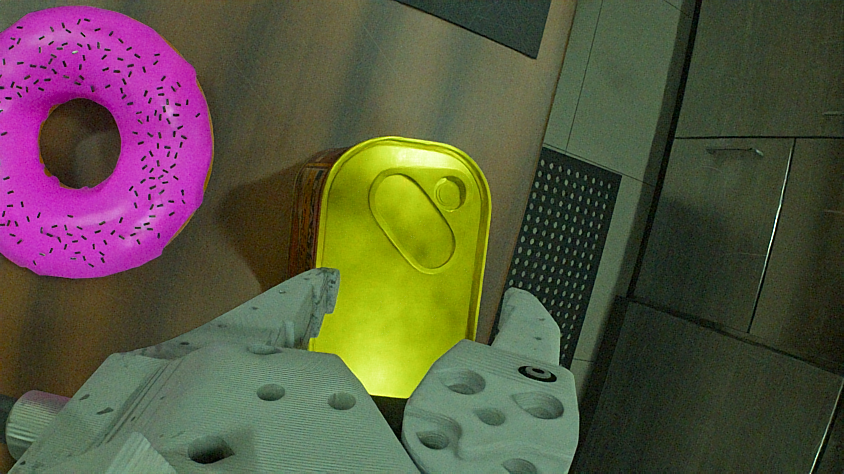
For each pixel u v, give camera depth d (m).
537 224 1.516
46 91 0.170
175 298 0.224
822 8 1.127
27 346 0.203
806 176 1.115
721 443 1.144
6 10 0.183
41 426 0.064
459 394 0.062
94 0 0.196
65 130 0.199
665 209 1.518
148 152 0.183
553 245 1.547
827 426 0.922
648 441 1.346
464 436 0.056
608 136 1.584
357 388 0.061
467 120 0.263
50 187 0.179
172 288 0.223
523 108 0.273
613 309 1.650
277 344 0.097
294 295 0.114
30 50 0.161
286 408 0.056
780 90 1.220
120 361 0.071
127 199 0.183
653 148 1.655
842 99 1.053
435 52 0.253
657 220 1.538
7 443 0.063
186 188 0.192
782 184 1.173
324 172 0.177
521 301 0.126
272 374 0.061
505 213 0.277
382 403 0.071
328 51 0.235
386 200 0.170
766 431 1.047
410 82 0.250
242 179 0.229
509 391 0.064
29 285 0.201
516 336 0.108
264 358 0.065
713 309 1.284
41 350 0.205
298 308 0.109
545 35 0.273
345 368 0.066
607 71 1.554
